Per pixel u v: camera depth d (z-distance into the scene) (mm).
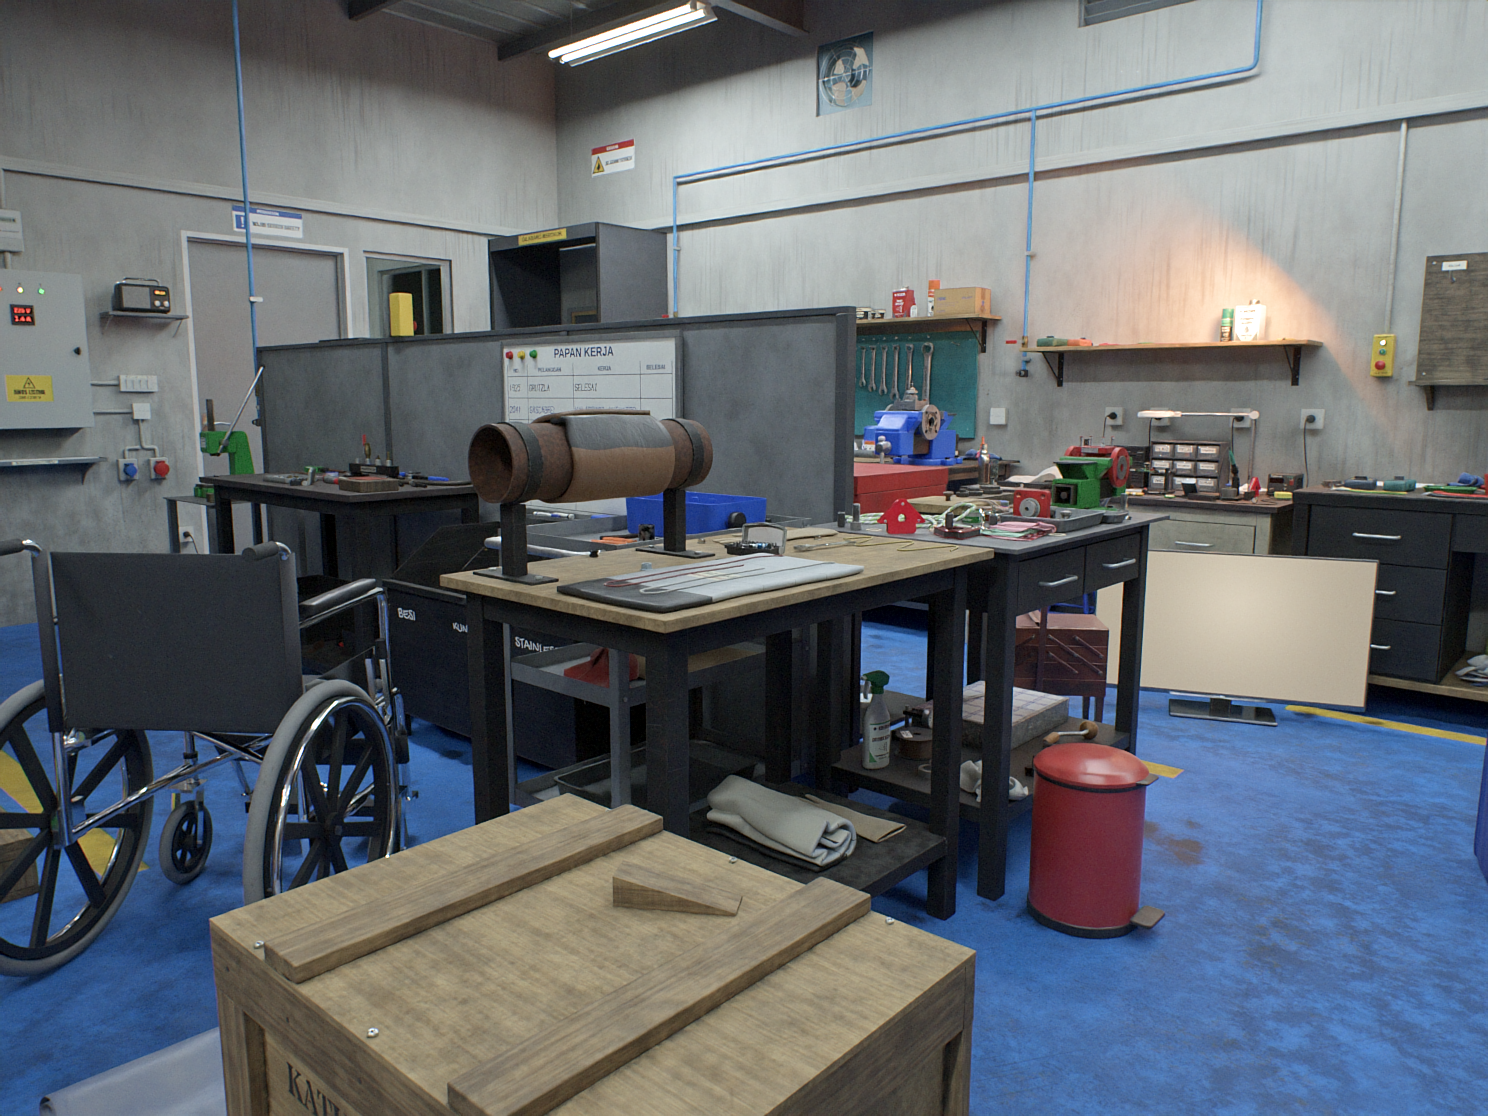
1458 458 4253
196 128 5863
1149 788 3203
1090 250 5164
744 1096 858
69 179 5431
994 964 2207
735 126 6561
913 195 5783
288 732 1948
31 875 2493
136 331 5741
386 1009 978
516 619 1884
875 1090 961
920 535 2524
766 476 3075
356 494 3560
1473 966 2192
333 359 4675
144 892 2516
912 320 5602
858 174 6003
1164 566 3951
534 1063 868
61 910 2425
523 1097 825
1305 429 4617
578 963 1060
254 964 1076
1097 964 2206
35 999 2065
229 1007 1137
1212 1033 1964
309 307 6528
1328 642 3783
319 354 4755
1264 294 4666
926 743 2811
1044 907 2365
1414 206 4256
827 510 2941
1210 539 4286
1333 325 4499
